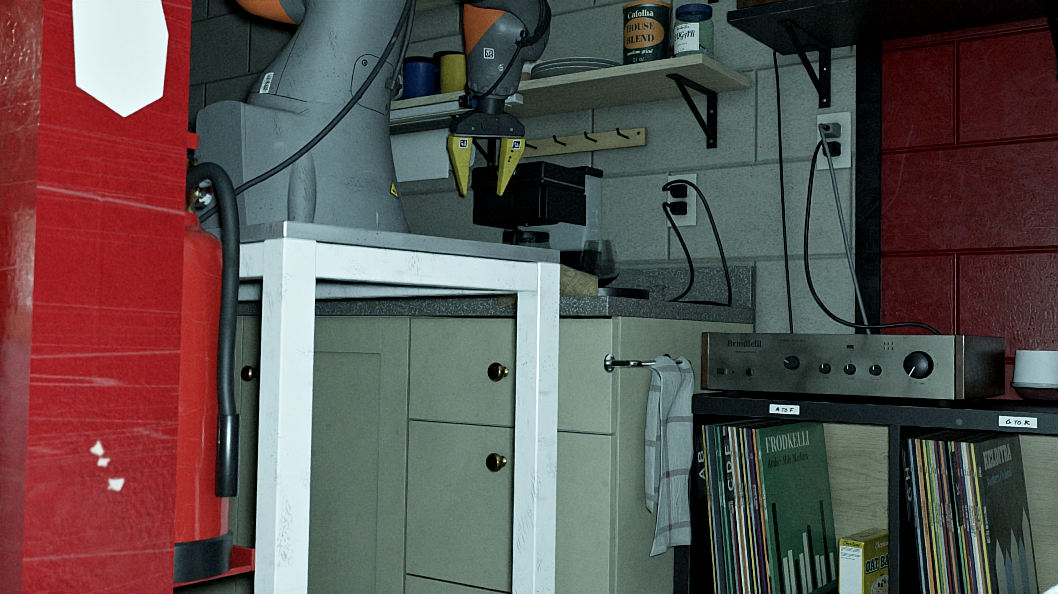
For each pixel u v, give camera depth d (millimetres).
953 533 1593
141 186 784
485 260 1157
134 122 780
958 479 1594
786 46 2140
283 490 967
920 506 1640
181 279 812
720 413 1781
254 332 2253
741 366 1774
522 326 1231
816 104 2165
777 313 2193
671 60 2091
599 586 1739
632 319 1796
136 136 781
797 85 2190
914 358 1593
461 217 2687
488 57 1932
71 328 737
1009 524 1690
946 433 1752
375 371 2058
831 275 2131
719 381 1796
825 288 2137
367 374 2070
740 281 2224
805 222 2059
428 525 1954
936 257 2015
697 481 1830
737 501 1800
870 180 2087
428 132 2607
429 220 2748
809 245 2160
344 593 2079
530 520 1208
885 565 1798
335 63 1197
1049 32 1920
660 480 1696
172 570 803
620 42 2440
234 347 912
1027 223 1927
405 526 1992
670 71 2119
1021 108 1941
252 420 2244
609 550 1733
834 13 1922
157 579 792
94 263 752
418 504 1970
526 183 2202
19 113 734
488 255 1158
